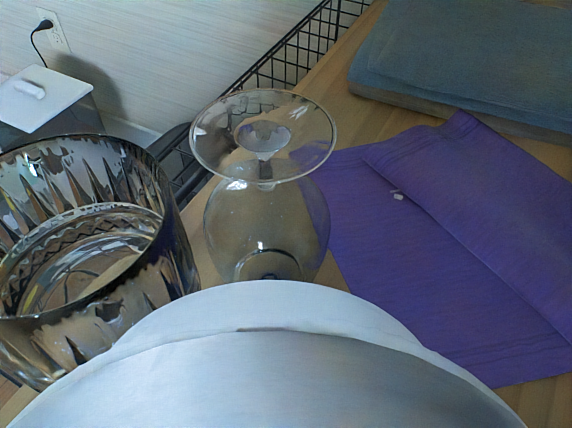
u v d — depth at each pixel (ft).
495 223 1.028
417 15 1.591
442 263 1.024
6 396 2.917
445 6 1.640
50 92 3.161
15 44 4.222
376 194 1.166
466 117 1.334
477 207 1.061
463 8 1.630
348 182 1.193
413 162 1.167
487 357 0.878
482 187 1.137
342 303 0.283
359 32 1.759
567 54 1.431
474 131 1.324
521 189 1.173
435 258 1.033
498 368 0.863
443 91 1.338
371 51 1.457
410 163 1.162
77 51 3.806
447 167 1.168
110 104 4.117
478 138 1.312
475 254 1.018
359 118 1.399
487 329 0.917
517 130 1.309
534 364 0.869
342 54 1.651
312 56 2.661
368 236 1.075
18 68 4.506
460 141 1.299
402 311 0.942
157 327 0.265
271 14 2.603
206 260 1.046
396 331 0.275
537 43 1.478
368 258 1.032
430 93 1.366
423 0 1.669
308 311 0.259
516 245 0.989
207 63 3.135
